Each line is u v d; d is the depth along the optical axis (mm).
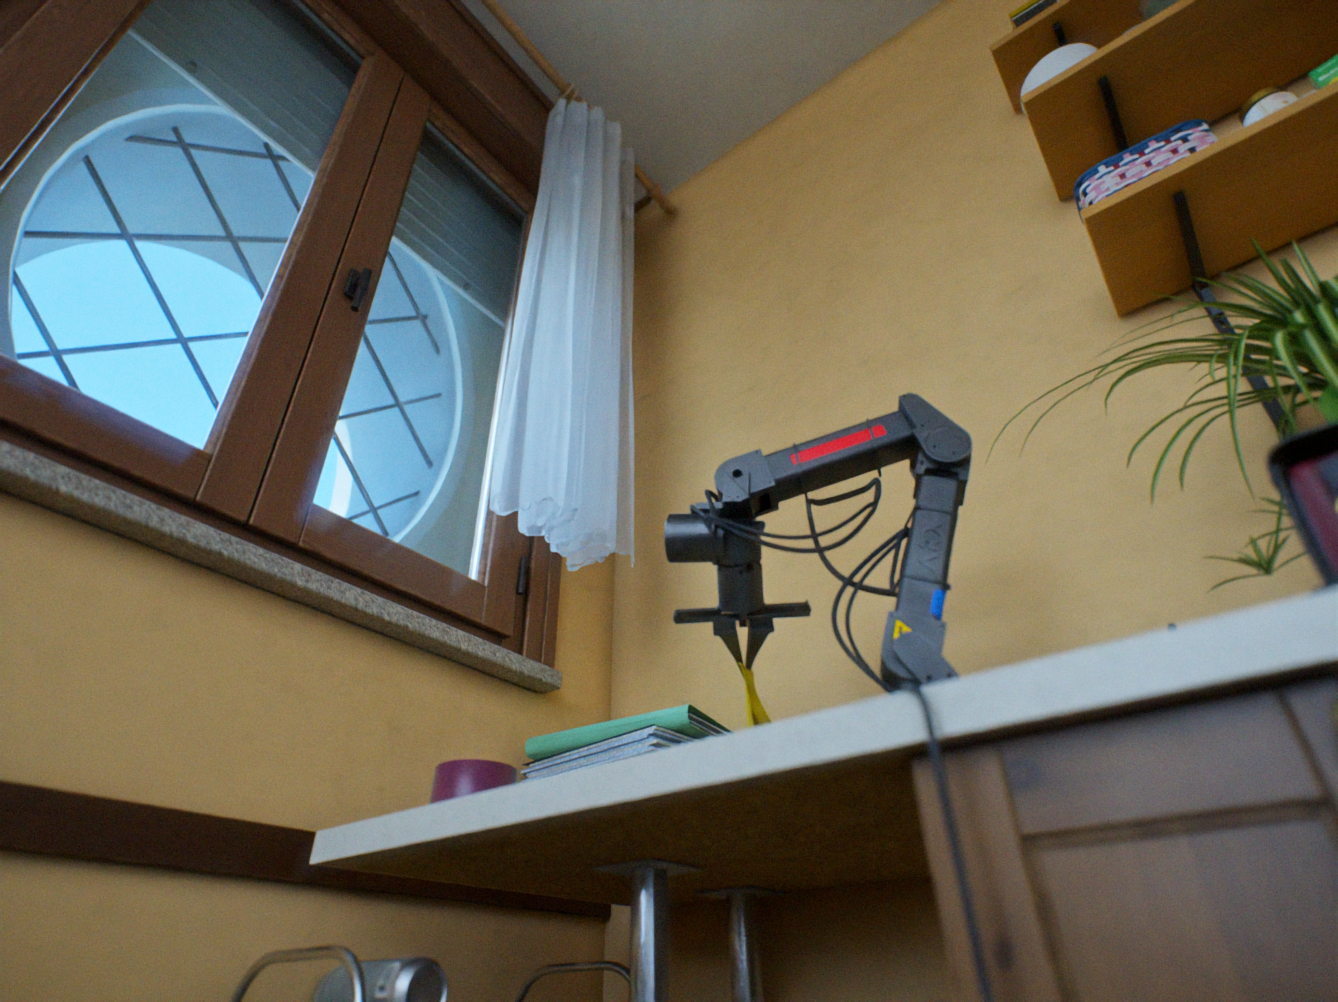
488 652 1303
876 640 1282
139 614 937
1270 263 864
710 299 2010
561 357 1540
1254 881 411
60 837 789
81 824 807
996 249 1493
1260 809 421
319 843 902
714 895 1155
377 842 836
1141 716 471
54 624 864
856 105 1992
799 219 1926
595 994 1290
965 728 507
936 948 1027
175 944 849
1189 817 436
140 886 842
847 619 887
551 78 1958
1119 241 1134
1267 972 392
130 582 942
